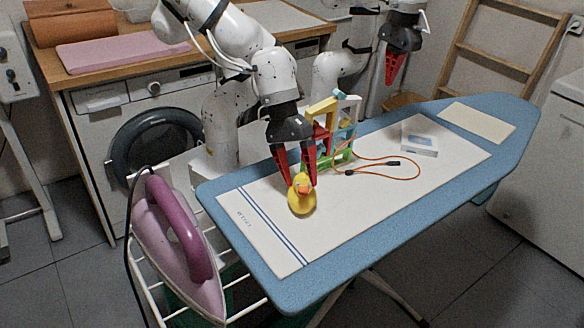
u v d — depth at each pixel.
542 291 1.772
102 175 1.596
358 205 0.822
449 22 2.598
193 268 0.579
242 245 0.721
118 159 1.549
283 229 0.755
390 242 0.750
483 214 2.157
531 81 2.167
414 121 1.114
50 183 2.129
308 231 0.755
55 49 1.432
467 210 2.174
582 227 1.724
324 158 0.868
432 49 2.779
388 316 1.625
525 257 1.927
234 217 0.771
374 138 1.031
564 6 2.025
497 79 2.460
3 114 1.552
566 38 2.068
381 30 0.834
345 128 0.849
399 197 0.849
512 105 1.242
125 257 0.697
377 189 0.868
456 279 1.796
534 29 2.183
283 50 0.700
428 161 0.965
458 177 0.925
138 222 0.690
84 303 1.581
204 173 0.927
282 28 1.762
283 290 0.650
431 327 1.597
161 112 1.568
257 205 0.803
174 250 0.629
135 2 1.879
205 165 0.950
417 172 0.926
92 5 1.473
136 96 1.490
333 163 0.905
